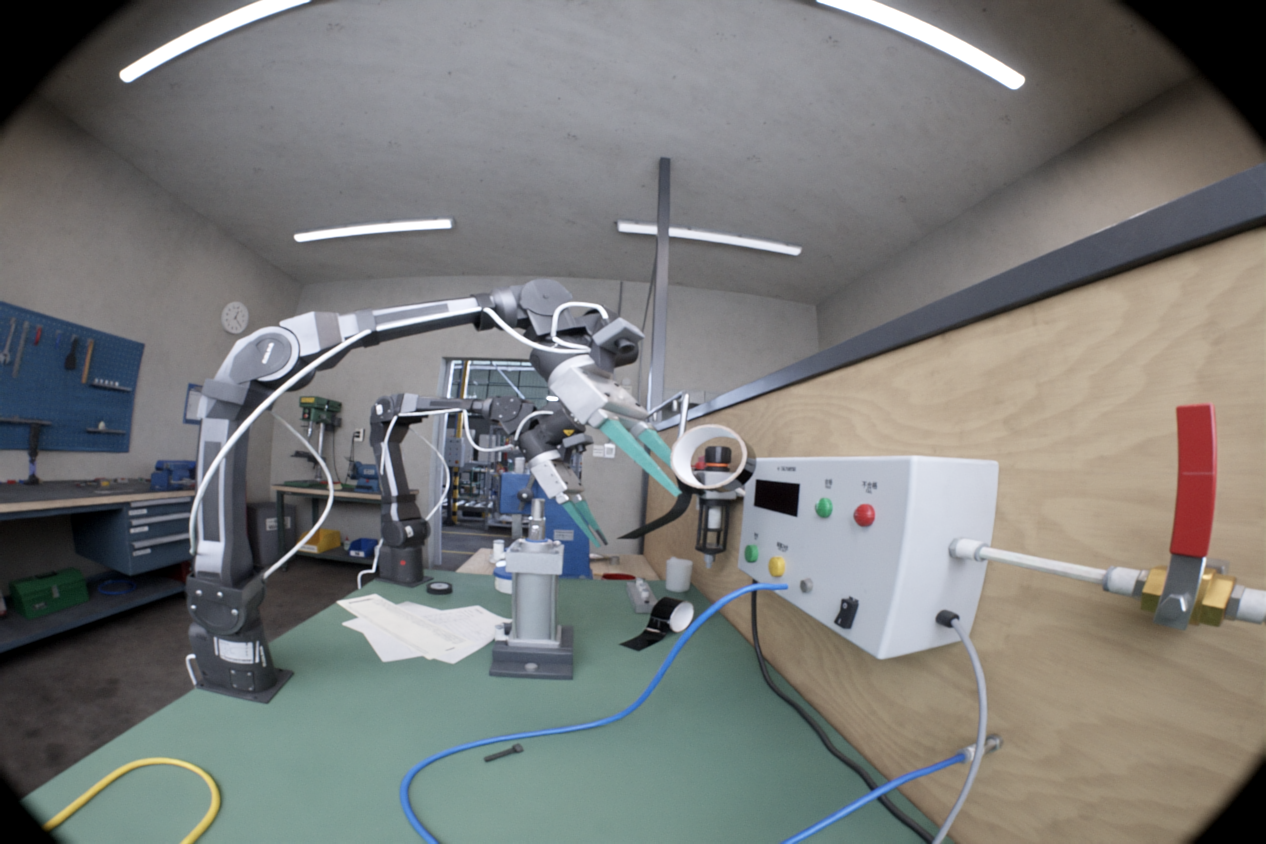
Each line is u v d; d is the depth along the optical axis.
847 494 0.271
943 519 0.210
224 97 0.716
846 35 0.696
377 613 0.564
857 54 0.786
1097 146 0.652
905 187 1.622
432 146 1.534
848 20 0.613
